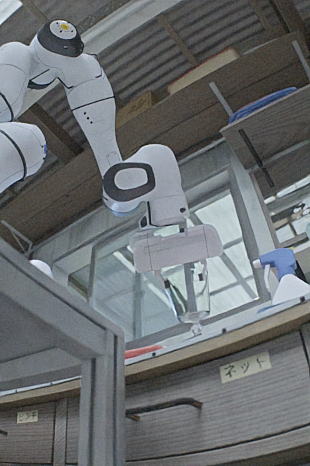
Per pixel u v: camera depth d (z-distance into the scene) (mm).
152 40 1848
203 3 1684
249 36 1846
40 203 2000
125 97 2092
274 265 721
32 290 356
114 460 348
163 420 447
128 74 1989
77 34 717
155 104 1610
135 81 2027
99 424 362
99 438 350
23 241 2224
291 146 1358
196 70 1626
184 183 1641
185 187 1620
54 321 367
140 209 1728
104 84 785
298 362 388
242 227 1380
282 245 1114
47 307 366
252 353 433
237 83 1511
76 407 546
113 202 792
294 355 396
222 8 1720
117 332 462
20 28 1679
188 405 440
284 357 403
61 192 1951
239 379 422
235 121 1292
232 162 1526
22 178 632
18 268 353
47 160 2371
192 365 481
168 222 786
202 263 792
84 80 767
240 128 1299
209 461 376
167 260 797
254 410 385
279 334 428
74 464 493
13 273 340
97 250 1812
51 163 2374
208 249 783
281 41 1341
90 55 819
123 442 370
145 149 793
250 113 1267
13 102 656
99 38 1385
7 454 567
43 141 632
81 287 3058
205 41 1875
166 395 469
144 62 1937
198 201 1624
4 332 453
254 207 1305
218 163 1579
